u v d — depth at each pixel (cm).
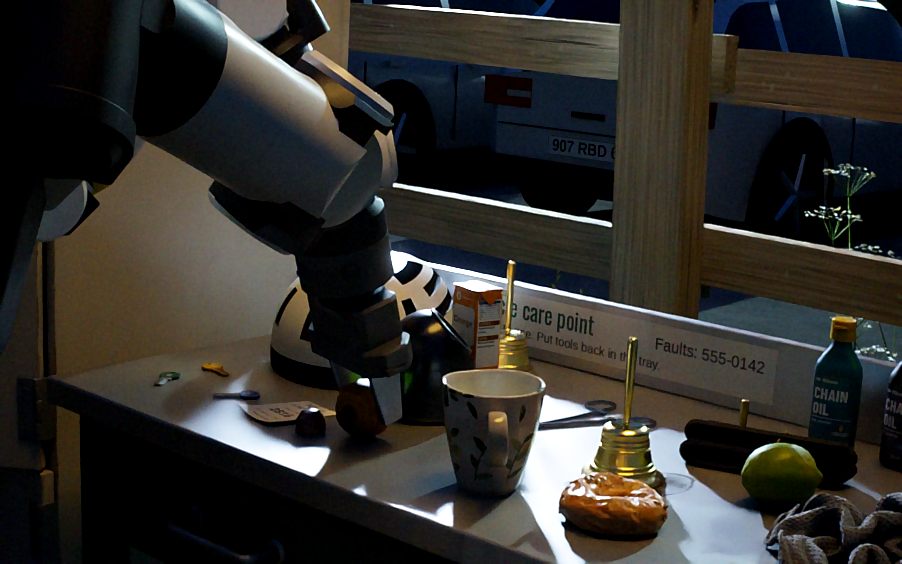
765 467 121.8
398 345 131.2
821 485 129.5
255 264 183.9
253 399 149.2
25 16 72.0
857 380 137.3
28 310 160.2
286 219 95.3
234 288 181.8
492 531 115.8
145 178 168.2
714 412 153.1
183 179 172.6
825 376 138.2
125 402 145.6
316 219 97.6
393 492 123.7
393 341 132.1
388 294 132.1
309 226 97.4
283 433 138.5
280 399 149.9
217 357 165.3
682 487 128.5
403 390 143.0
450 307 166.1
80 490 168.4
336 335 133.3
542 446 138.7
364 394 136.0
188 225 174.4
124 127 73.6
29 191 88.7
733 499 125.9
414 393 142.6
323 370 154.0
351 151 94.8
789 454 122.0
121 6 74.5
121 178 165.5
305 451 133.5
